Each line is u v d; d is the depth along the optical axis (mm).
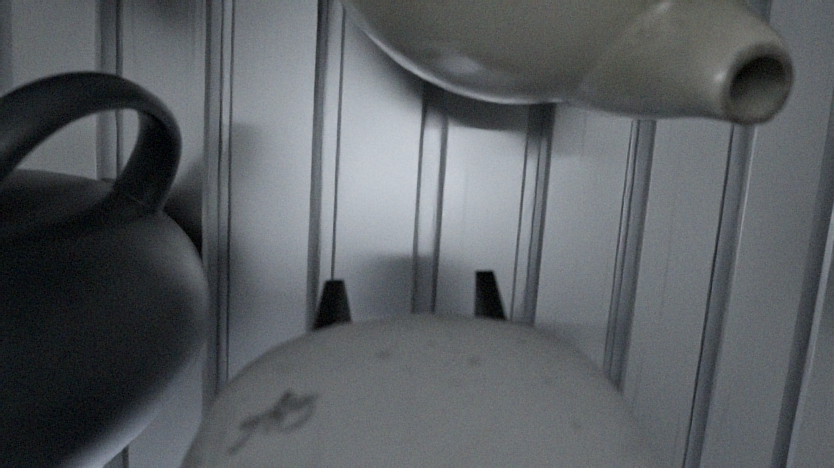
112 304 101
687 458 201
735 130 184
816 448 193
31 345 81
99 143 167
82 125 165
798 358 193
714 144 175
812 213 180
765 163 177
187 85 165
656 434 189
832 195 182
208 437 58
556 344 67
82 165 167
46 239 94
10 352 77
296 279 175
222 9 174
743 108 83
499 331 65
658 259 180
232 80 166
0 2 164
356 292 177
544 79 99
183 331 128
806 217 180
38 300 85
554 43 89
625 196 188
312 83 167
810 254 190
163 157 130
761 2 173
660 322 183
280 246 174
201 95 166
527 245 189
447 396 52
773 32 78
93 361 94
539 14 83
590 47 90
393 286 177
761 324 185
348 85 167
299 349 64
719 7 80
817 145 176
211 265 178
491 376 56
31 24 161
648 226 178
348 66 167
